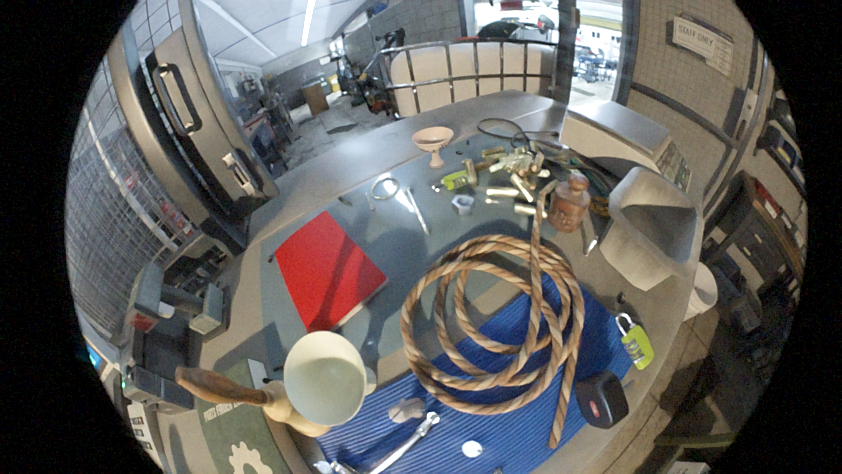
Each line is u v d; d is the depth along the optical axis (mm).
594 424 96
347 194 405
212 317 202
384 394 167
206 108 198
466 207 313
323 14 2769
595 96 3710
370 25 3299
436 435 135
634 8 462
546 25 4897
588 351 163
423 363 176
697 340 547
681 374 479
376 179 425
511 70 1048
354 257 283
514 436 123
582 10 5302
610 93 4056
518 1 3710
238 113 2601
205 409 94
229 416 102
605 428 81
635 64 810
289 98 6788
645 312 170
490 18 6206
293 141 3715
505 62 1011
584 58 4240
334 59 5170
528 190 312
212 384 63
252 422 106
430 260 277
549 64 1007
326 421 99
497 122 550
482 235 294
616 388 96
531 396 139
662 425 331
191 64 130
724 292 487
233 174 261
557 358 153
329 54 6564
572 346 160
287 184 488
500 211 320
